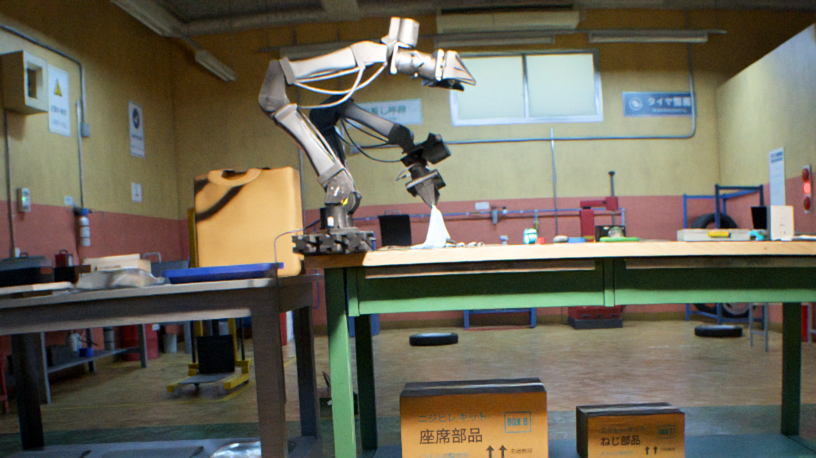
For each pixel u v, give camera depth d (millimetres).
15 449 4435
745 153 9332
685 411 4486
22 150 6953
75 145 7997
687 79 10245
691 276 2232
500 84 10528
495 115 10612
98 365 8575
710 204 10531
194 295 2351
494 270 2241
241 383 6569
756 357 6697
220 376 6167
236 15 10316
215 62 9359
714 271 2224
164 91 10512
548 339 8823
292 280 2425
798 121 7629
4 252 6703
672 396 4987
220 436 4461
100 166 8606
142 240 9819
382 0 10159
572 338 8829
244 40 10601
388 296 2310
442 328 10929
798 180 7802
